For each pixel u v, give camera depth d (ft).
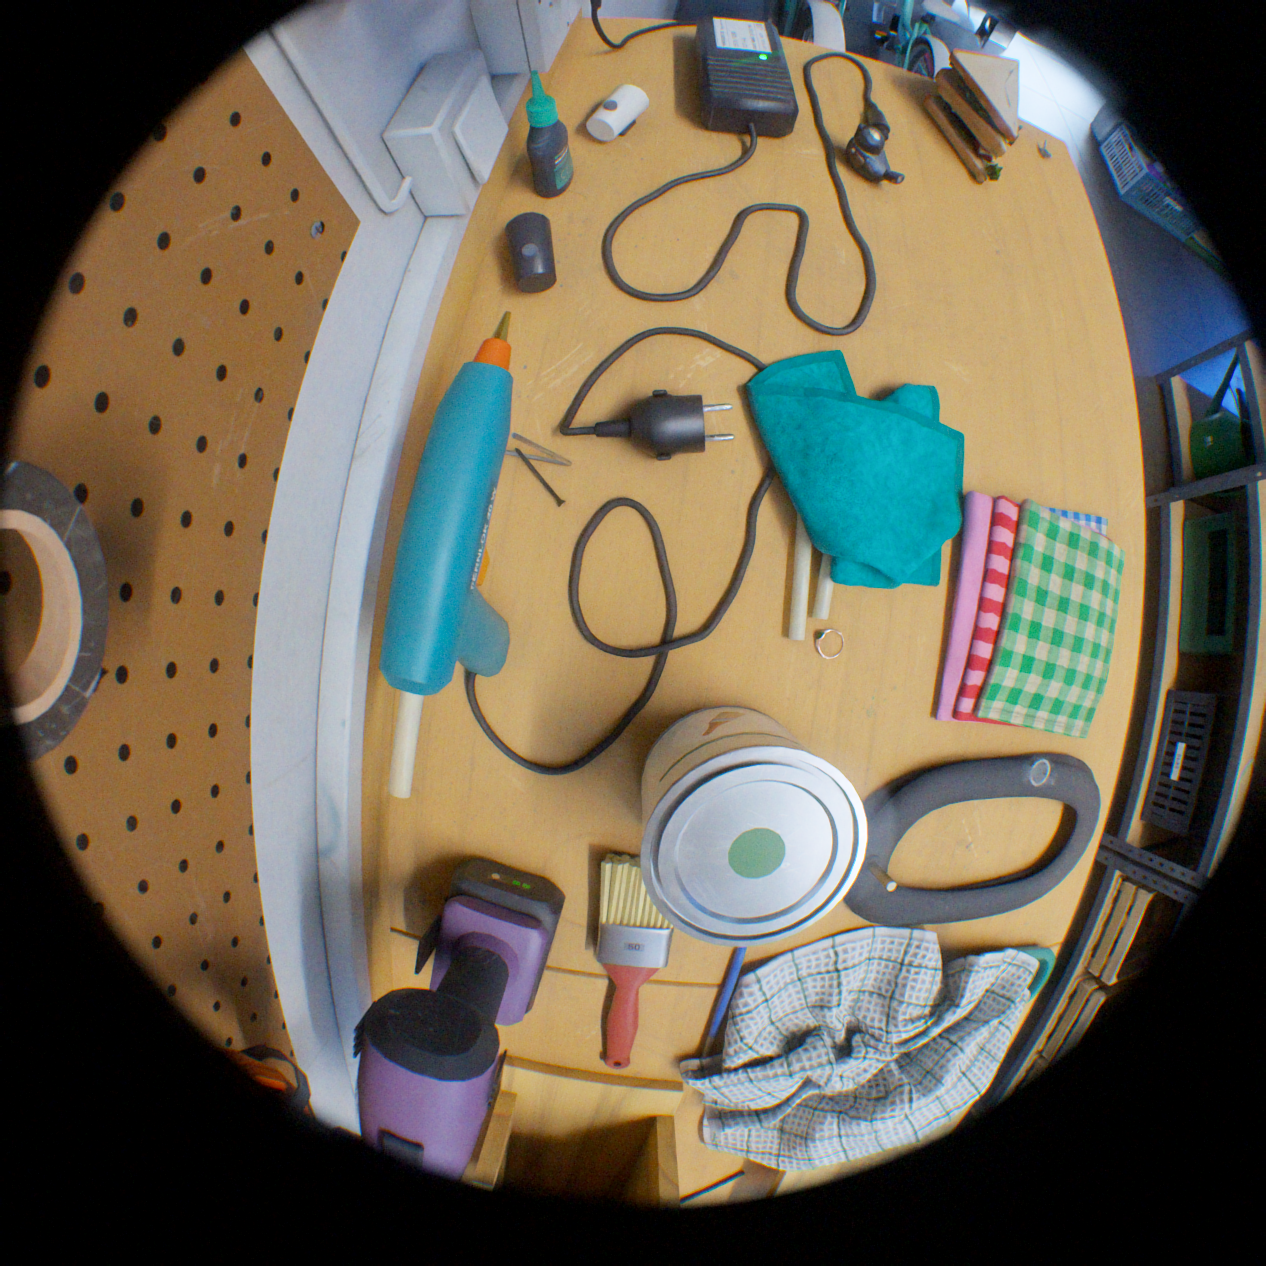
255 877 0.602
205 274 0.417
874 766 1.178
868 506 1.098
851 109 1.339
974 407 1.251
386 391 0.994
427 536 0.748
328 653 0.952
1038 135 1.362
